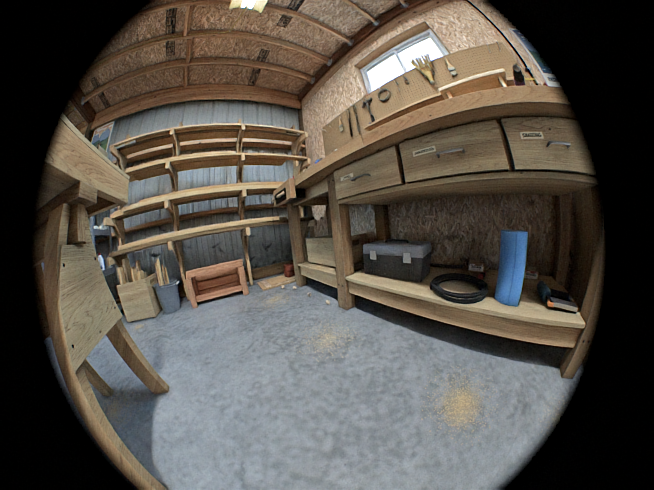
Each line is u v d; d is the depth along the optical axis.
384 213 1.238
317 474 0.175
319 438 0.290
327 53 1.183
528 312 0.208
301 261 1.607
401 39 0.615
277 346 0.754
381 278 0.896
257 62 1.144
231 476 0.128
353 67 1.124
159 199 0.956
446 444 0.150
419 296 0.611
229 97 1.442
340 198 0.906
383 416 0.327
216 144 1.535
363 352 0.648
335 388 0.479
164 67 0.493
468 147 0.318
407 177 0.552
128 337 0.240
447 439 0.163
